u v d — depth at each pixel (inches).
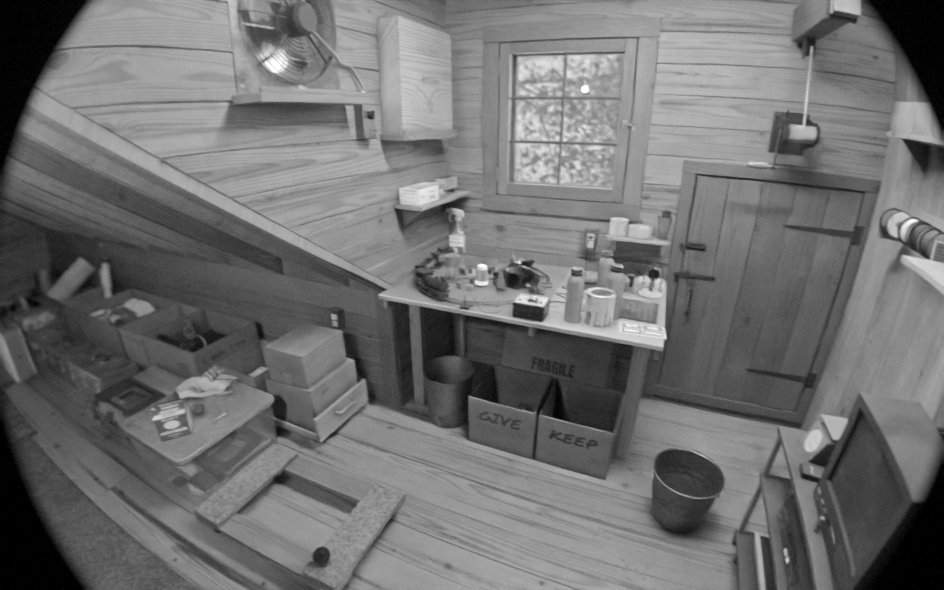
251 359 95.66
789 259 73.57
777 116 66.35
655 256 84.05
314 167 58.66
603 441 70.70
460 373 91.21
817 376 78.19
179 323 100.47
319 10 54.30
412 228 85.13
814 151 66.55
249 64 45.91
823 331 75.69
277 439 82.61
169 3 35.87
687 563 57.65
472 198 95.67
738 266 77.72
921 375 45.42
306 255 63.08
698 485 66.54
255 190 50.36
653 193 80.06
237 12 42.89
